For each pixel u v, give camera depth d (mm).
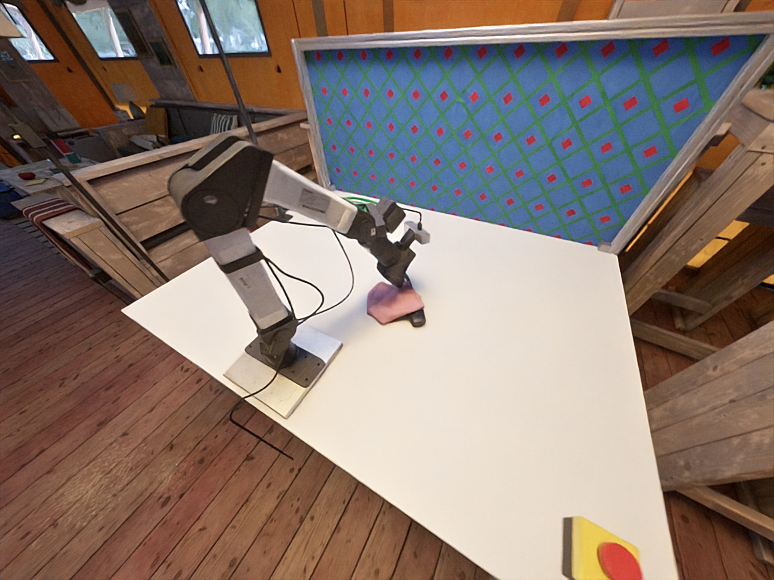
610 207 786
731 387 741
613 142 689
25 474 1016
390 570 804
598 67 616
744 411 683
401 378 547
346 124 1030
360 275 799
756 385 681
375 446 455
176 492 961
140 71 3275
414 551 833
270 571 809
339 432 473
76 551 853
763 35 492
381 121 954
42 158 3652
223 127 2569
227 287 774
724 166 771
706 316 1326
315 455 1038
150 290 1586
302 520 895
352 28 1840
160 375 1315
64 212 1351
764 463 599
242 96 2738
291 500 936
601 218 817
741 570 785
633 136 664
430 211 1096
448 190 1004
